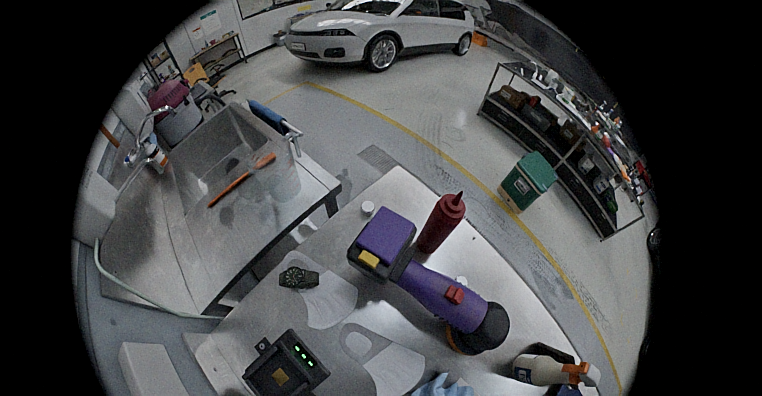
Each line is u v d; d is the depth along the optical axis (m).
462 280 0.439
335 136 1.800
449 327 0.400
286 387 0.360
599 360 1.051
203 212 0.517
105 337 0.111
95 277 0.132
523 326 0.416
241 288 0.882
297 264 0.467
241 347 0.402
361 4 1.647
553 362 0.275
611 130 1.341
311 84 2.211
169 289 0.354
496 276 0.459
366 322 0.428
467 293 0.328
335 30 1.530
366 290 0.450
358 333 0.421
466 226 0.501
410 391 0.380
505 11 2.180
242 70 2.738
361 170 1.656
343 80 2.228
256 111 0.760
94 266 0.136
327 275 0.456
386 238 0.298
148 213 0.405
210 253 0.474
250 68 2.722
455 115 1.982
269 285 0.451
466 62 2.800
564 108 1.070
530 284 1.350
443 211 0.321
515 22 2.297
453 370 0.392
